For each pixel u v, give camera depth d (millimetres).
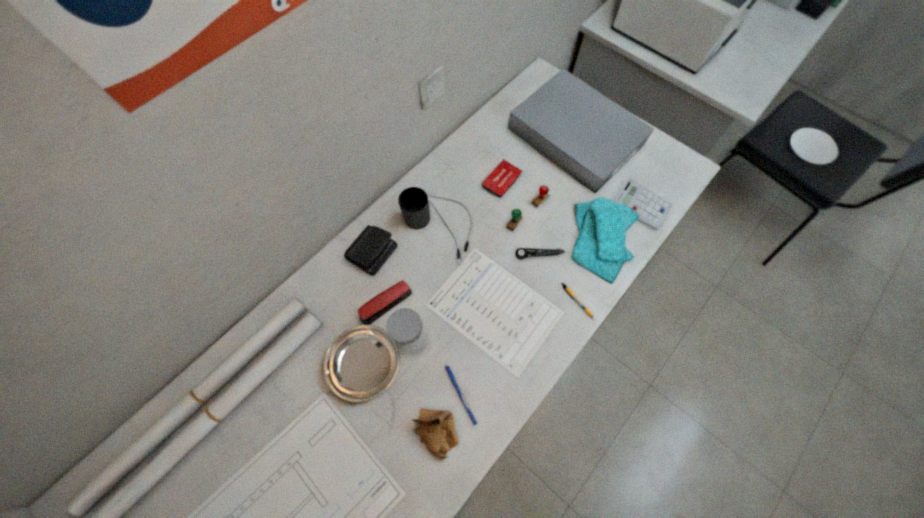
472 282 1056
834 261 1938
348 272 1066
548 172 1194
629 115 1191
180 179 661
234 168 728
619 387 1704
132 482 836
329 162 913
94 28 463
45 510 853
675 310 1837
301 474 879
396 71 895
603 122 1180
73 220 576
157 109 569
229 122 664
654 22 1353
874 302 1858
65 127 502
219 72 602
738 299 1860
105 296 691
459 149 1225
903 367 1745
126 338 784
